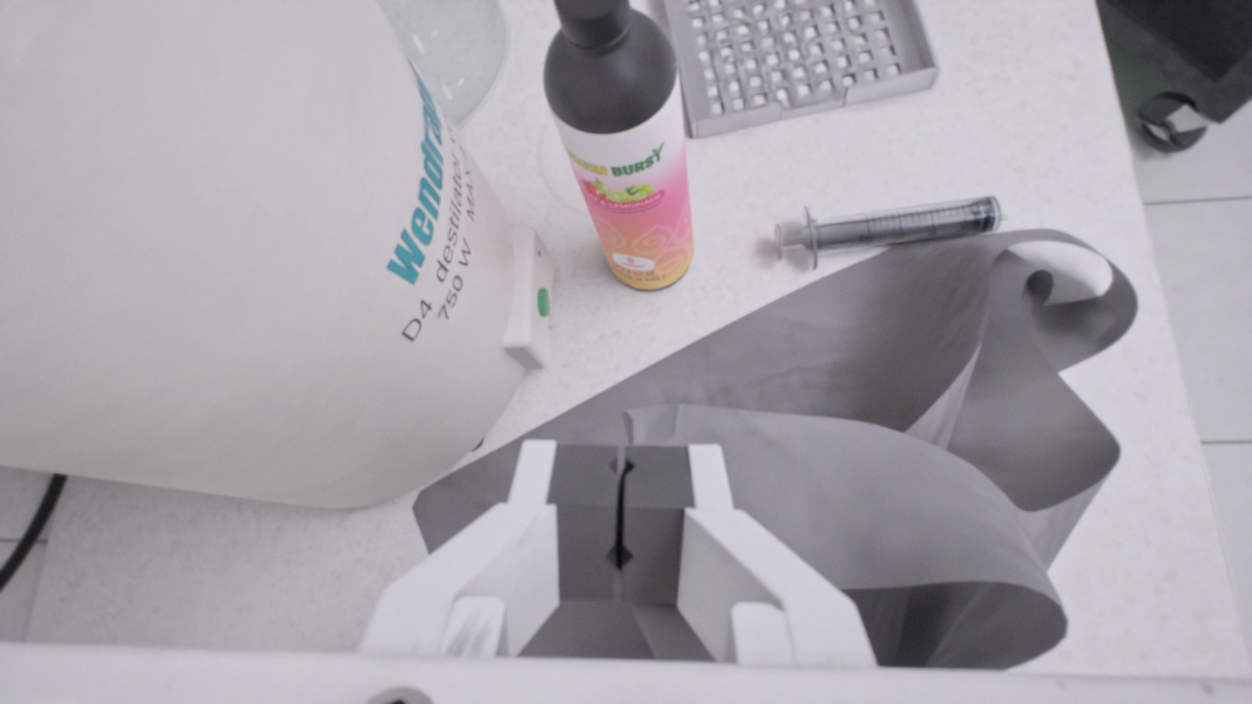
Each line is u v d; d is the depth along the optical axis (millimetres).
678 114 281
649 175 294
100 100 136
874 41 444
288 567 404
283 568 405
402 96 242
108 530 428
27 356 159
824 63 449
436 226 268
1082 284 385
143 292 166
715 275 418
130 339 175
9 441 191
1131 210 392
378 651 69
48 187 136
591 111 254
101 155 141
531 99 474
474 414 363
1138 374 367
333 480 320
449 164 283
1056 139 411
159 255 164
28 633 416
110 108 138
